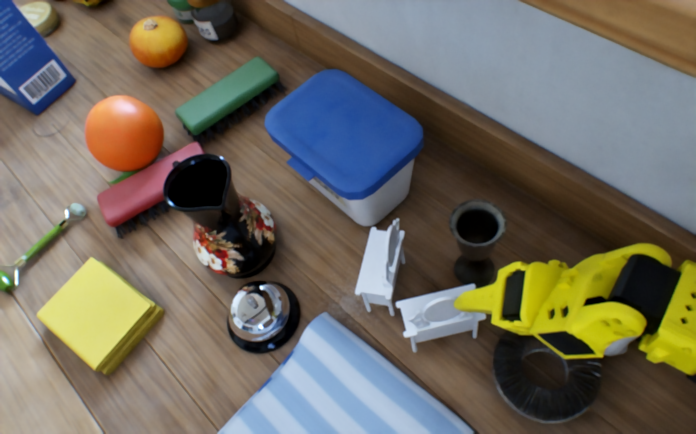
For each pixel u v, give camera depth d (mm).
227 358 604
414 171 696
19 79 814
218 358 606
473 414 534
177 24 848
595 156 553
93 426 587
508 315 385
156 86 856
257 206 620
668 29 154
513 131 623
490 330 576
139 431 577
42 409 607
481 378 551
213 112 751
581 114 527
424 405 529
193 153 716
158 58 833
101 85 878
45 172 797
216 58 869
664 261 309
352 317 606
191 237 696
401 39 659
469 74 610
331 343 565
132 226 720
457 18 561
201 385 593
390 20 649
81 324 628
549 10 180
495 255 618
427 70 664
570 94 519
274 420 553
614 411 517
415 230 651
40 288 692
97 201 752
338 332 575
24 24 787
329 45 760
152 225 716
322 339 568
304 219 684
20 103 864
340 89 636
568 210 616
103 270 662
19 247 732
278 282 643
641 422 508
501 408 533
